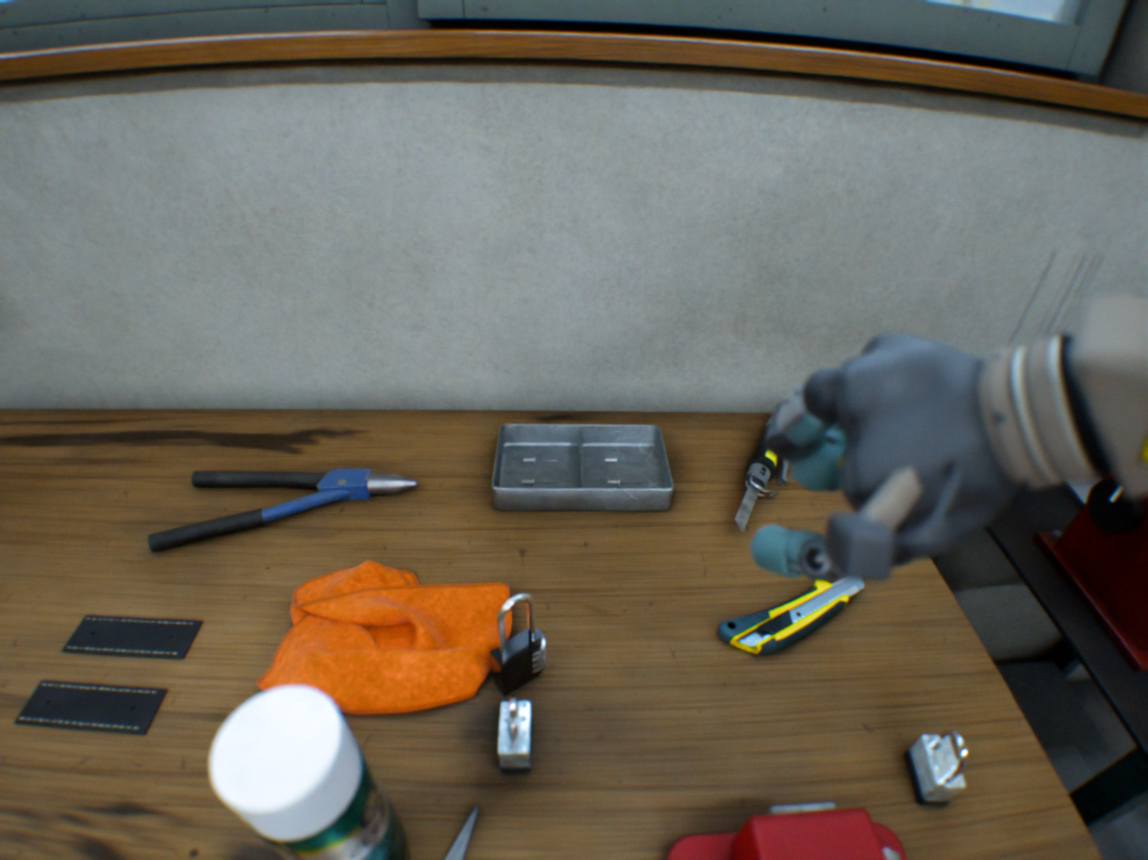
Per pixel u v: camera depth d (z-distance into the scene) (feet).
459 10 1.903
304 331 2.326
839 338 2.406
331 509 2.066
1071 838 1.214
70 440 2.333
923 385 0.754
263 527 1.983
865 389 0.777
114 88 1.733
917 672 1.592
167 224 2.027
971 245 2.149
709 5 1.906
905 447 0.733
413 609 1.697
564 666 1.602
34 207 1.954
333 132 1.863
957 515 0.775
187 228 2.041
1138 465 0.582
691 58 1.701
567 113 1.853
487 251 2.142
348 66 1.742
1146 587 1.859
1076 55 1.968
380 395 2.533
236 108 1.799
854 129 1.888
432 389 2.521
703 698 1.532
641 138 1.906
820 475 0.947
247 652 1.594
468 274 2.197
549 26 2.033
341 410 2.560
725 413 2.621
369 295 2.238
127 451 2.287
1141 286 2.253
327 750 0.816
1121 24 1.976
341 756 0.830
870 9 1.905
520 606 1.760
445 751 1.401
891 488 0.693
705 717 1.489
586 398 2.571
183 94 1.761
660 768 1.381
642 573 1.876
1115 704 1.752
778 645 1.630
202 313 2.258
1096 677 1.839
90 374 2.416
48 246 2.049
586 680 1.569
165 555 1.861
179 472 2.196
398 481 2.100
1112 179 1.973
